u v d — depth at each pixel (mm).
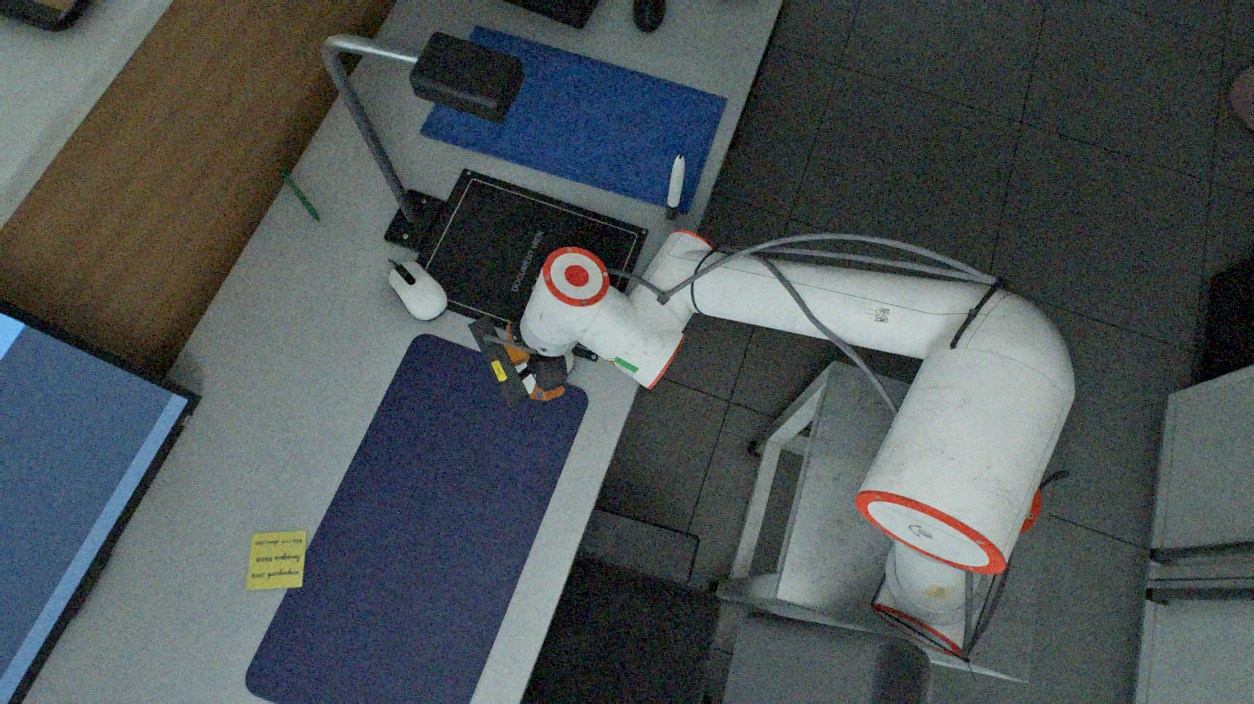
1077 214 2067
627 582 1208
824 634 814
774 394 1852
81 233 859
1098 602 1711
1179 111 2204
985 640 1027
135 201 919
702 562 1706
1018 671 1015
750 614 1101
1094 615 1701
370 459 1008
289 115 1153
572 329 808
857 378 1151
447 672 921
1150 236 2052
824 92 2176
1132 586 1726
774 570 1706
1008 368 525
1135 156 2142
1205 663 1425
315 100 1204
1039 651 1669
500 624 943
